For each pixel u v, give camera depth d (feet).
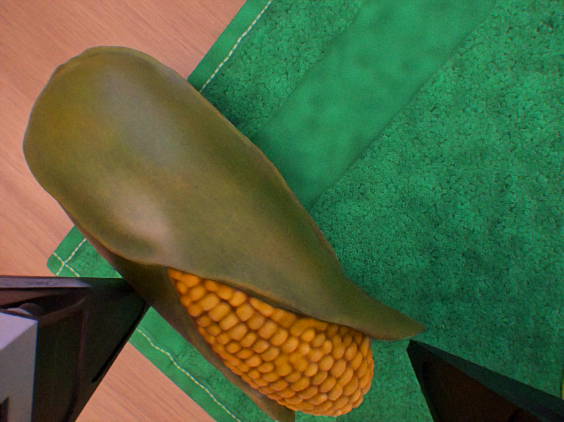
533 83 0.401
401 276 0.444
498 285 0.429
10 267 0.527
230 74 0.441
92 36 0.471
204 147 0.287
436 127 0.419
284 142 0.442
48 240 0.514
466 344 0.442
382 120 0.425
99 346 0.252
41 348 0.177
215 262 0.263
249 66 0.437
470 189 0.422
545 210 0.413
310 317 0.288
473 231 0.427
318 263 0.305
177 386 0.515
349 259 0.449
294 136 0.440
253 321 0.274
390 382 0.460
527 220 0.417
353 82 0.424
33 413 0.184
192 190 0.266
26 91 0.492
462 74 0.409
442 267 0.436
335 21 0.419
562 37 0.392
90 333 0.231
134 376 0.522
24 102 0.494
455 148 0.419
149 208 0.258
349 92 0.426
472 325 0.438
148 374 0.519
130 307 0.300
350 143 0.433
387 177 0.432
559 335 0.427
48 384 0.192
